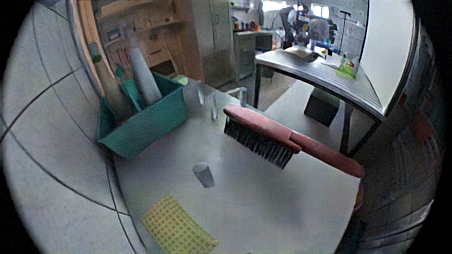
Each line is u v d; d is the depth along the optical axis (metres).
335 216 0.118
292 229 0.127
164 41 1.418
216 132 0.284
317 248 0.090
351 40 1.685
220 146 0.255
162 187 0.196
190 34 1.344
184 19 1.235
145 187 0.195
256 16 2.236
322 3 2.303
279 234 0.126
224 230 0.142
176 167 0.226
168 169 0.224
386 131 0.452
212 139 0.270
